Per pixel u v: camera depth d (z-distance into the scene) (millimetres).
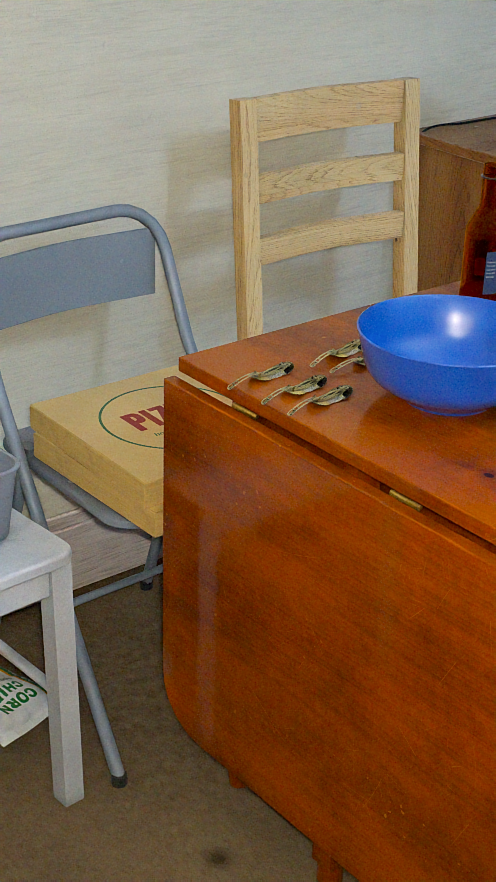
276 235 2569
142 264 2489
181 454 1973
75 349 2606
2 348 2504
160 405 2292
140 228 2599
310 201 2840
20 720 2345
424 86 2924
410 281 2777
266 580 1888
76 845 2154
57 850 2143
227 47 2574
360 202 2929
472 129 2928
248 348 1996
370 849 1858
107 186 2520
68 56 2375
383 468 1680
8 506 2040
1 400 2273
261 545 1876
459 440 1751
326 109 2575
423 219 2953
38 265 2364
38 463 2285
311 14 2668
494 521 1571
